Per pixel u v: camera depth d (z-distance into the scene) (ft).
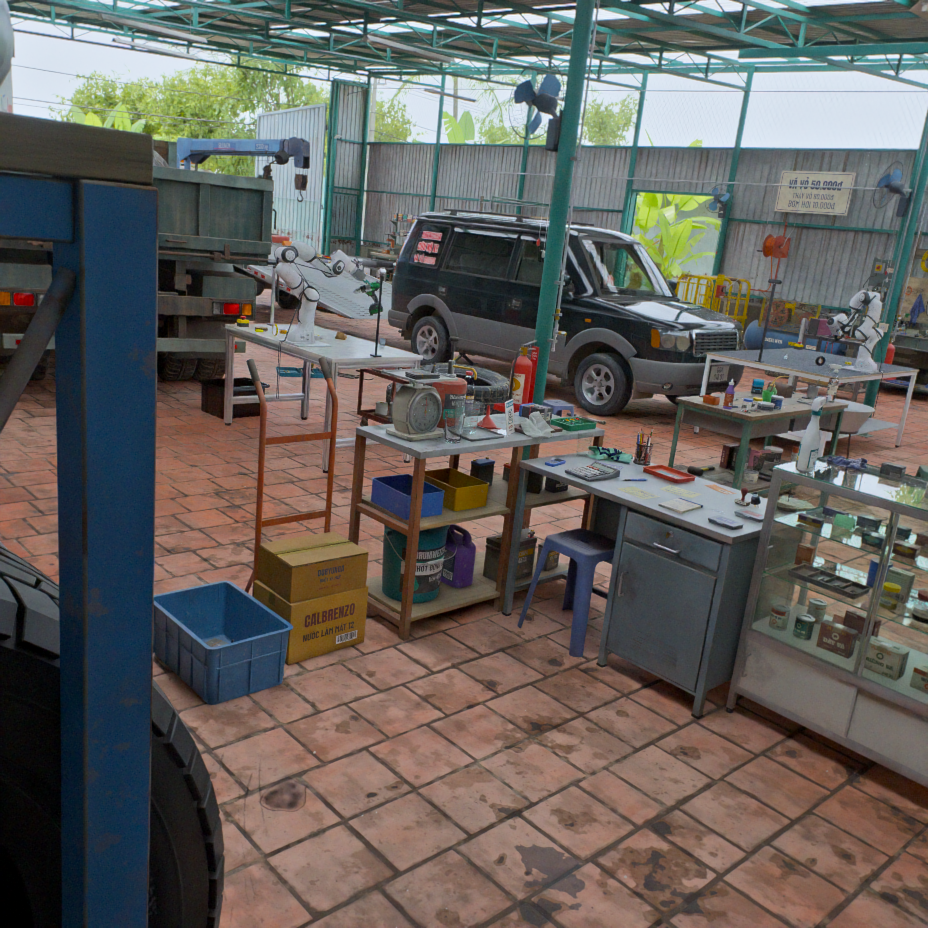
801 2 33.051
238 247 24.085
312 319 21.098
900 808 10.139
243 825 8.715
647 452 13.792
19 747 1.766
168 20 51.651
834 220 45.646
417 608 13.121
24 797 1.892
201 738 10.040
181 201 23.233
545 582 14.409
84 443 1.533
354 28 49.308
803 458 10.740
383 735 10.443
